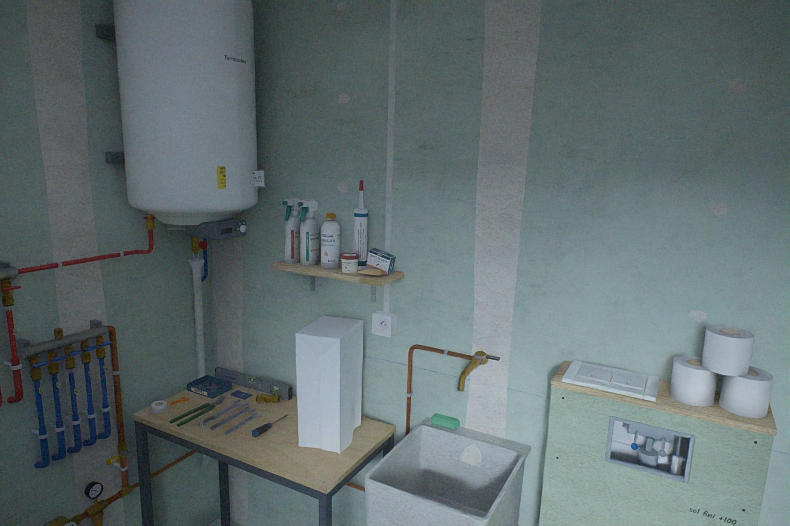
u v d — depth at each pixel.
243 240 2.294
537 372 1.778
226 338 2.441
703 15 1.404
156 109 1.717
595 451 1.557
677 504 1.474
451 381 1.935
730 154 1.427
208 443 1.864
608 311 1.640
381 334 1.992
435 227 1.864
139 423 2.042
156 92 1.706
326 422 1.810
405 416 2.054
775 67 1.352
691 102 1.449
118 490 2.140
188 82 1.710
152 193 1.775
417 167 1.858
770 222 1.411
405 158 1.874
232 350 2.436
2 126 1.633
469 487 1.897
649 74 1.484
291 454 1.810
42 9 1.690
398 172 1.896
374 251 1.877
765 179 1.400
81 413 1.965
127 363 2.107
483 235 1.786
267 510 2.505
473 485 1.888
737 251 1.456
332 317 1.950
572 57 1.569
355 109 1.934
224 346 2.456
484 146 1.735
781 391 1.463
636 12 1.474
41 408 1.775
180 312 2.302
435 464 1.949
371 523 1.635
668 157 1.496
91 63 1.845
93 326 1.943
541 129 1.643
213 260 2.398
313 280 2.147
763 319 1.454
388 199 1.920
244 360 2.412
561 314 1.709
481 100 1.715
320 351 1.760
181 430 1.941
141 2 1.657
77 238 1.874
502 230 1.753
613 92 1.534
